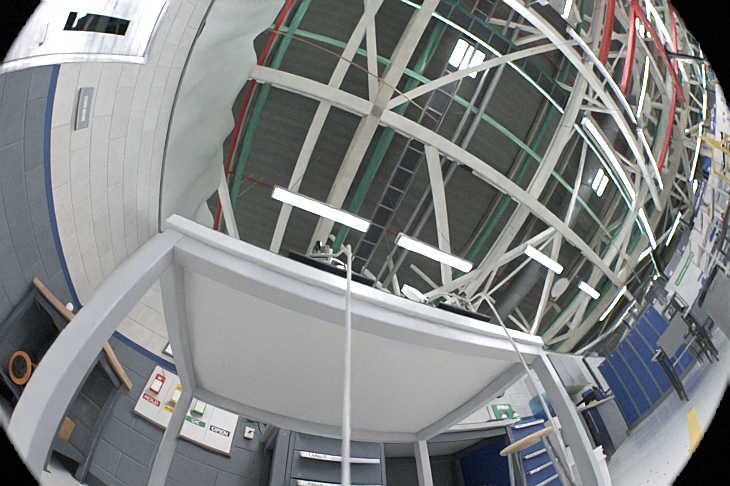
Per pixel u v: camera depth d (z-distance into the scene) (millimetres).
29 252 532
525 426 1264
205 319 428
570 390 2461
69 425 386
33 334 521
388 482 1191
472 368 517
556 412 336
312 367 492
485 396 564
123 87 971
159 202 2159
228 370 517
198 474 793
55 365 83
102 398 775
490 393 553
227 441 1071
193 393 555
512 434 1182
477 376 540
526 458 961
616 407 1703
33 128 347
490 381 563
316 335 439
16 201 363
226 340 456
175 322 388
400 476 1253
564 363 2843
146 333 1386
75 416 518
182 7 968
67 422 377
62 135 614
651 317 2164
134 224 1806
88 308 153
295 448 779
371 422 659
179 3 905
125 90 1007
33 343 503
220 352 480
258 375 519
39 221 602
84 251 1139
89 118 795
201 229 350
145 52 970
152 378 1133
